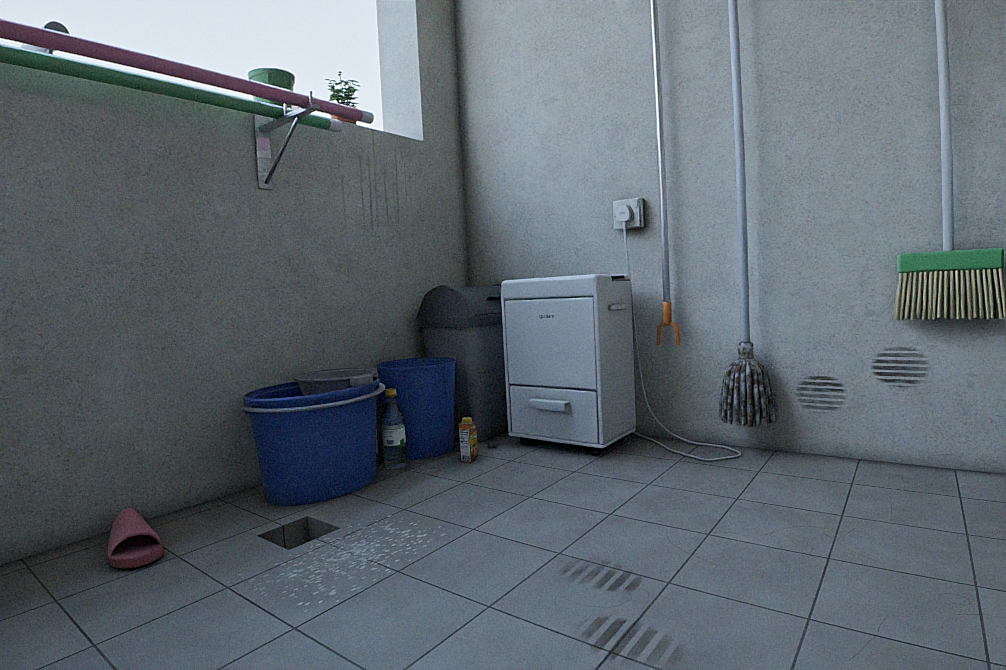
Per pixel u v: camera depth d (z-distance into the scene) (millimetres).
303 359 1536
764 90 1419
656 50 1528
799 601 776
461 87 2029
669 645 701
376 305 1742
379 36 1983
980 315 1145
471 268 2079
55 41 895
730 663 657
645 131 1626
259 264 1431
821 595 786
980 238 1178
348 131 1651
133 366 1194
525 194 1903
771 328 1467
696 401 1609
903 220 1264
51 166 1067
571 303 1512
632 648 700
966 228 1191
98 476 1137
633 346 1714
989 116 1145
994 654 623
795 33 1361
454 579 904
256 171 1421
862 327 1337
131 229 1189
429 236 1926
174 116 1256
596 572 901
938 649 644
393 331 1798
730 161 1489
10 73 1007
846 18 1289
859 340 1343
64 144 1084
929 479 1194
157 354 1234
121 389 1175
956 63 1170
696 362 1599
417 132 1911
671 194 1597
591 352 1489
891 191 1273
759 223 1460
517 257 1948
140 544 1038
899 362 1294
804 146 1376
